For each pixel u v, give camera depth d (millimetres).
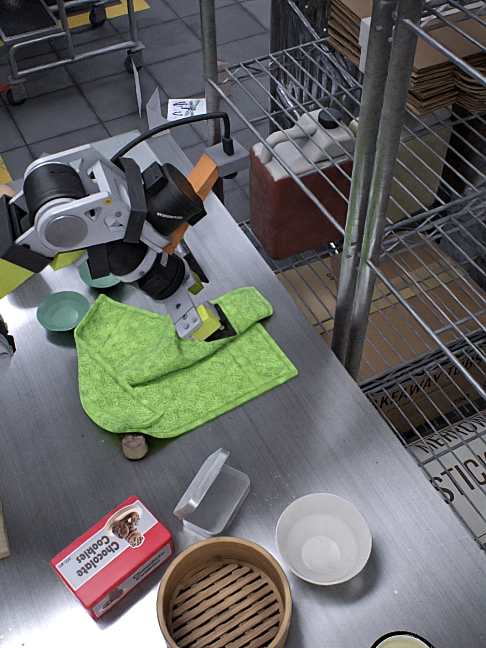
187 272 776
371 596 879
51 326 1143
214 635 841
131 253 715
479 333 1416
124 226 671
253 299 1165
